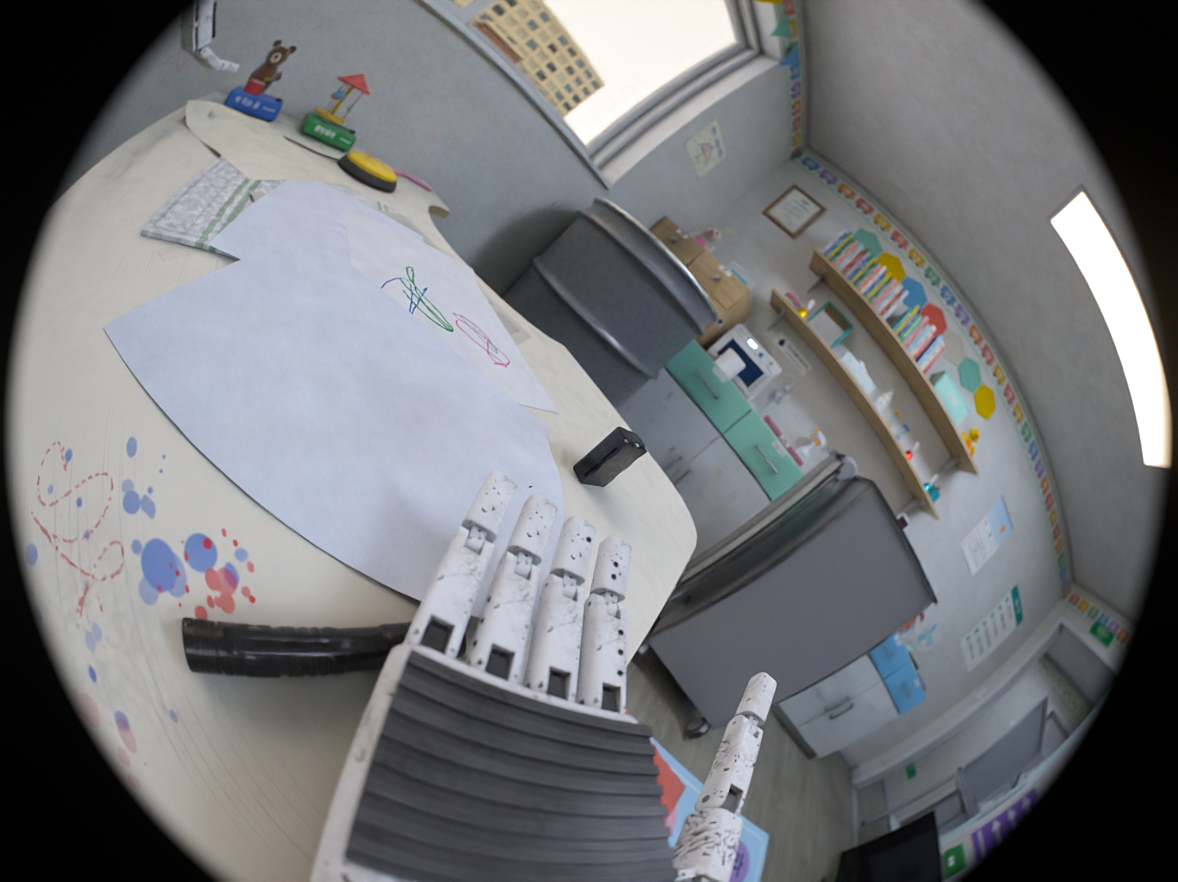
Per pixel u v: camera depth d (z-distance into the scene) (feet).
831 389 5.378
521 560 0.423
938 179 2.589
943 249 3.669
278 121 0.986
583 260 3.255
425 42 1.338
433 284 1.128
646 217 5.033
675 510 1.459
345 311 0.670
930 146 2.209
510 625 0.334
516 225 3.825
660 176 4.326
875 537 2.267
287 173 0.768
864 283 4.412
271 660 0.186
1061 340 1.592
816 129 4.306
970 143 1.423
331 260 0.717
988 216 2.051
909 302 4.504
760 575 2.725
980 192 1.900
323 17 0.612
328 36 0.799
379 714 0.168
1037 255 1.430
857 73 2.187
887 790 4.267
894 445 4.358
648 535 1.107
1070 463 1.955
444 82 1.793
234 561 0.243
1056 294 1.357
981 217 2.218
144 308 0.212
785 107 3.781
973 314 3.777
